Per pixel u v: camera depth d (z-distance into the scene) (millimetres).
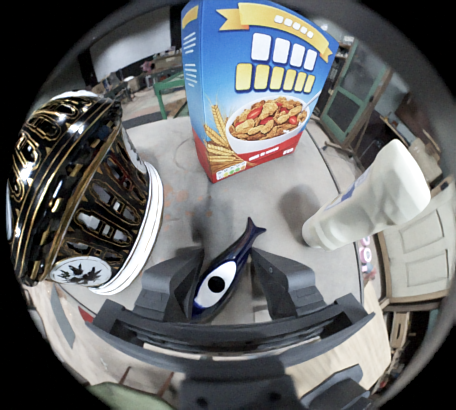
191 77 70
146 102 2258
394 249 773
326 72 86
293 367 112
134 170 106
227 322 110
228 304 120
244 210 169
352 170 1600
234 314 115
